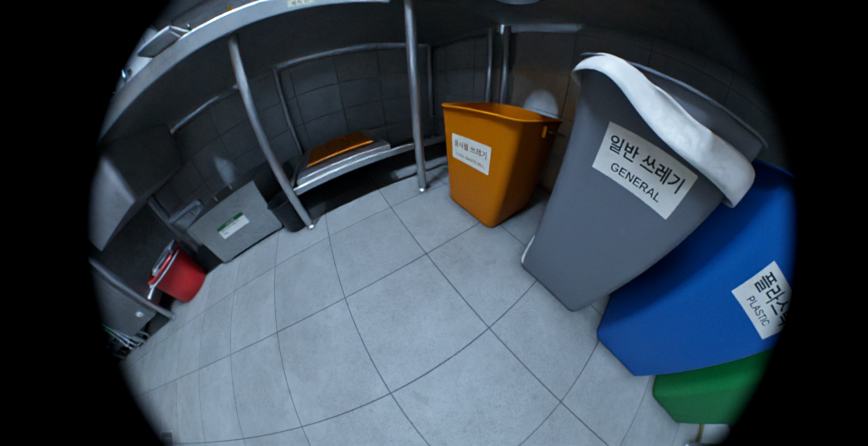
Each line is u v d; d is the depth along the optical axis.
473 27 0.511
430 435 0.190
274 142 0.693
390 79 0.921
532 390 0.249
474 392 0.265
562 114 0.545
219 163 0.455
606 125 0.154
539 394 0.238
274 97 0.528
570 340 0.320
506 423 0.200
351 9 0.238
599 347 0.281
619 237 0.206
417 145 0.617
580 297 0.331
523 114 0.547
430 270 0.506
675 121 0.060
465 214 0.679
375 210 0.706
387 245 0.573
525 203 0.685
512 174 0.444
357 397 0.241
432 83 1.050
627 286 0.308
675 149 0.070
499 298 0.436
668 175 0.098
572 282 0.343
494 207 0.542
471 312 0.412
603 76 0.114
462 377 0.294
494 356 0.325
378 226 0.638
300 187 0.523
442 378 0.293
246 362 0.205
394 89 0.992
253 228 0.512
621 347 0.225
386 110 1.074
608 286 0.250
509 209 0.602
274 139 0.682
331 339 0.338
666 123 0.071
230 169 0.536
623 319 0.233
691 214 0.076
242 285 0.392
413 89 0.456
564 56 0.370
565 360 0.285
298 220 0.596
